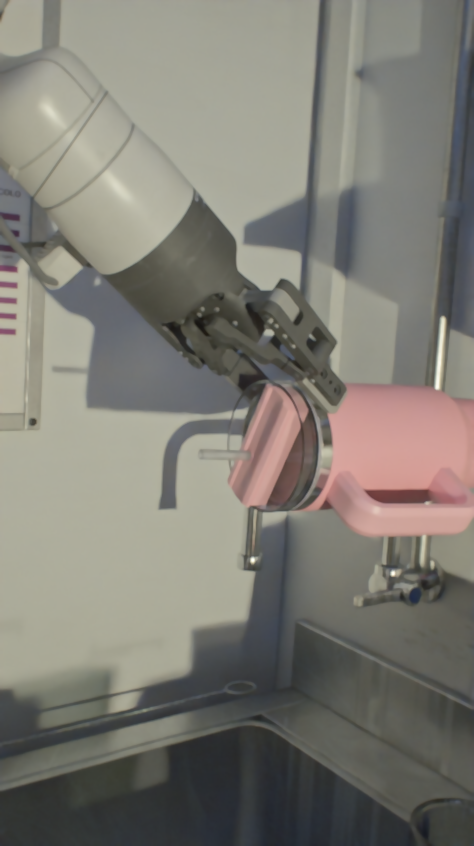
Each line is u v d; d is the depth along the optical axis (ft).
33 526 3.068
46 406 3.038
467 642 2.963
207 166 3.299
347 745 3.170
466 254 2.943
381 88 3.262
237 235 3.420
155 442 3.320
